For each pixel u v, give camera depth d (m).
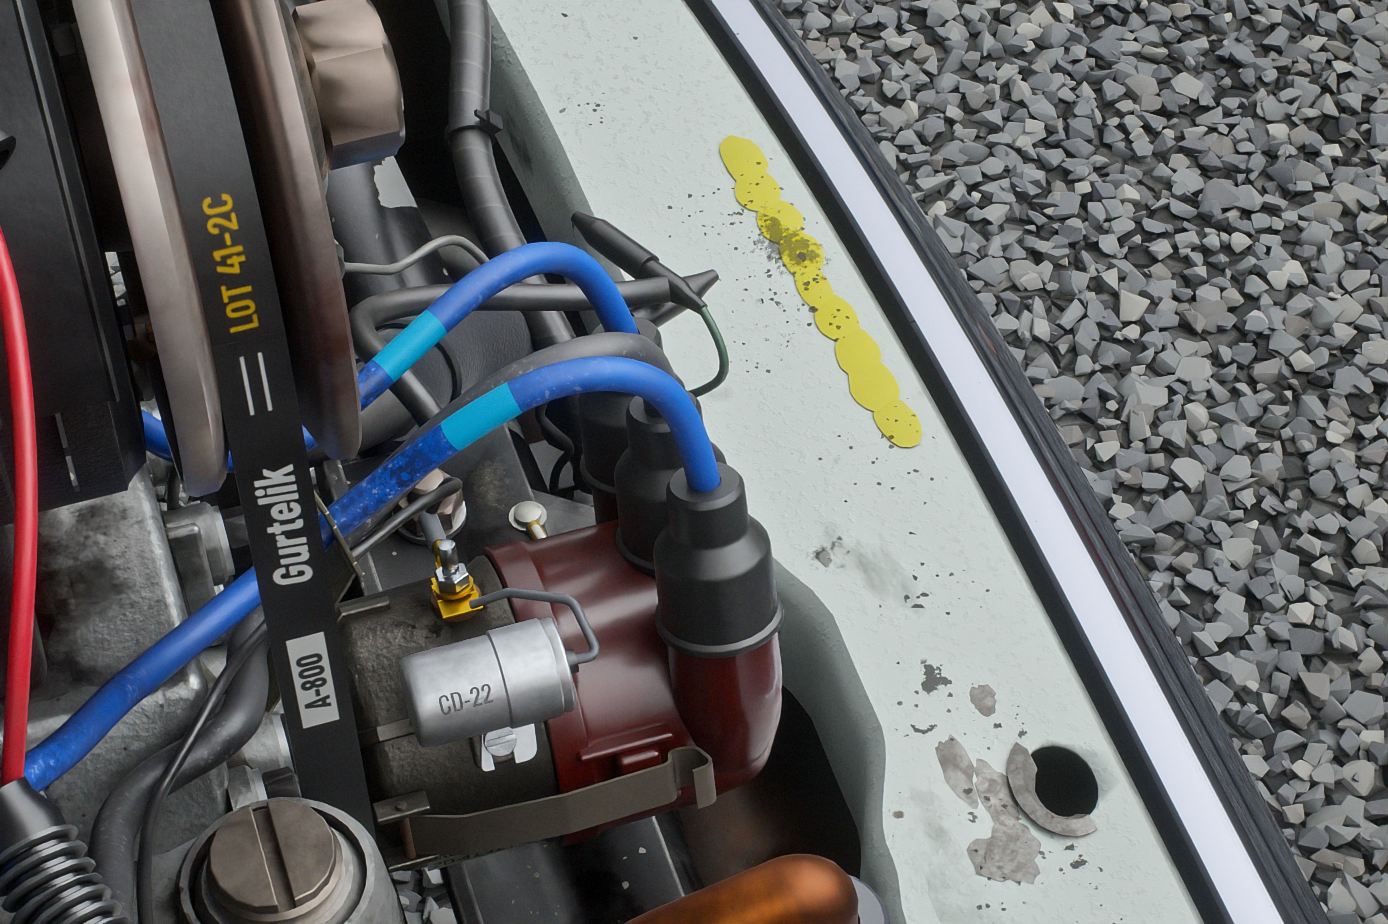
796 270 0.930
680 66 0.993
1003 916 0.779
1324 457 1.421
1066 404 1.440
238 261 0.501
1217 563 1.380
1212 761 0.812
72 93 0.529
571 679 0.652
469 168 0.910
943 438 0.886
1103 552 0.898
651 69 0.992
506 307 0.825
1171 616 1.360
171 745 0.599
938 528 0.864
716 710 0.672
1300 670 1.341
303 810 0.564
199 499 1.423
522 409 0.612
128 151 0.485
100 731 0.561
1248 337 1.472
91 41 0.484
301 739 0.588
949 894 0.783
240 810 0.564
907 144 1.566
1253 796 0.846
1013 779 0.808
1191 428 1.438
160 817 0.609
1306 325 1.478
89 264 0.495
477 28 0.937
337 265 0.501
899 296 0.922
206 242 0.498
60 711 0.600
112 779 0.605
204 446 0.520
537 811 0.672
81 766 0.602
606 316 0.690
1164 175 1.544
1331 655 1.350
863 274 1.012
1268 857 0.828
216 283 0.502
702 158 0.964
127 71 0.484
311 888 0.553
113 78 0.484
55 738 0.545
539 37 1.002
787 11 1.638
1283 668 1.341
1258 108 1.577
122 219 0.536
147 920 0.540
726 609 0.654
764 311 0.920
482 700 0.648
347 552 0.618
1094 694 0.898
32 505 0.455
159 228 0.489
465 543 0.829
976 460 0.958
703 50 0.998
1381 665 1.346
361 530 0.643
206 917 0.560
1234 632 1.357
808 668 0.862
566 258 0.670
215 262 0.500
